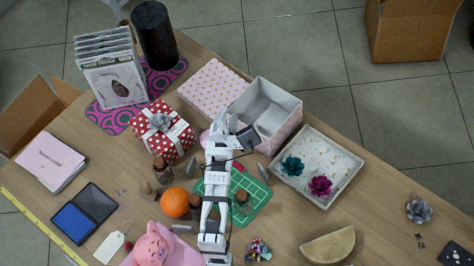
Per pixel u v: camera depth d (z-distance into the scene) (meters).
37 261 2.467
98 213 1.561
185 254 1.486
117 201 1.576
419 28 2.577
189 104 1.699
